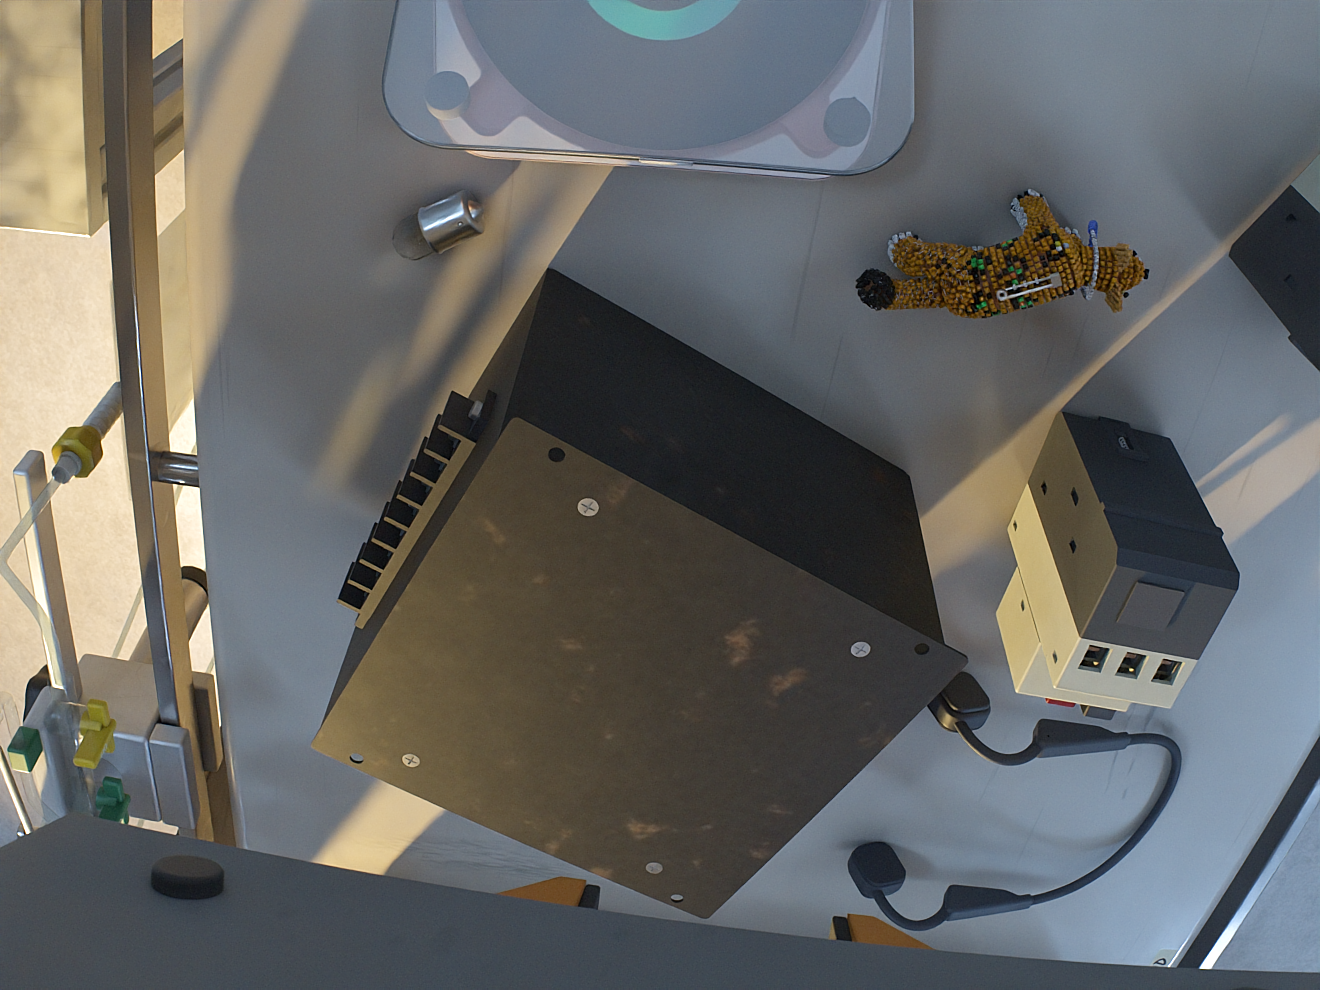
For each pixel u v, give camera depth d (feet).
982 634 1.663
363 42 1.263
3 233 4.194
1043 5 1.217
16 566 5.024
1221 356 1.426
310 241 1.389
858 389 1.470
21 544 4.959
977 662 1.690
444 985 0.285
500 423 1.131
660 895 1.417
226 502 1.588
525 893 0.507
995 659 1.686
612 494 1.121
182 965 0.270
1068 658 1.304
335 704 1.272
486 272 1.405
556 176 1.341
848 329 1.429
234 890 0.323
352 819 1.905
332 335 1.453
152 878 0.313
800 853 1.909
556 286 1.372
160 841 0.351
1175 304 1.393
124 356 1.549
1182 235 1.346
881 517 1.400
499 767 1.312
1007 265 1.244
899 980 0.322
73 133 1.852
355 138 1.322
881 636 1.199
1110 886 1.945
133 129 1.399
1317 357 1.130
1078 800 1.834
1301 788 1.946
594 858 1.385
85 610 5.138
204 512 1.608
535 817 1.352
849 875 1.935
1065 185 1.323
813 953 0.337
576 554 1.158
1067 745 1.629
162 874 0.311
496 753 1.301
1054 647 1.346
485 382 1.399
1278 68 1.232
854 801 1.843
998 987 0.322
